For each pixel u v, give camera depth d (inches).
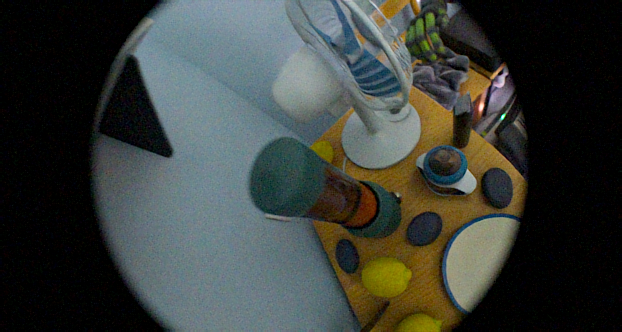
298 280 14.94
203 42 25.79
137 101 9.60
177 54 25.37
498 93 42.19
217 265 10.78
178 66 23.31
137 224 8.71
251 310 10.34
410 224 14.99
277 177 7.00
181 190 12.32
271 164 7.40
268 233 16.14
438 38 11.77
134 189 9.72
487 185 12.49
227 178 16.86
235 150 20.96
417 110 18.47
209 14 23.54
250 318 9.93
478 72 32.83
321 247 20.97
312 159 7.10
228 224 13.56
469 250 12.45
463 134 13.05
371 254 16.77
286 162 7.02
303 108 11.87
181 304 7.87
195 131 17.66
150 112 10.37
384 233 14.50
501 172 12.12
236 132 23.94
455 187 12.59
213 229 12.30
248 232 14.51
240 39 27.61
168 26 22.28
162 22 21.53
